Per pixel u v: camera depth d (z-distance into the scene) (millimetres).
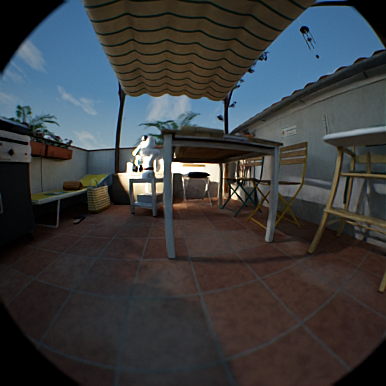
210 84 2118
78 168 1913
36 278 264
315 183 1203
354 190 768
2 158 240
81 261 539
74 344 120
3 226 240
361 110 584
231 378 131
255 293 462
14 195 362
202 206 2126
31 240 498
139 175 2072
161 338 255
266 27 737
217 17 698
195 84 1997
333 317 227
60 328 141
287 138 1565
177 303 418
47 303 195
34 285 223
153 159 1641
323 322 228
